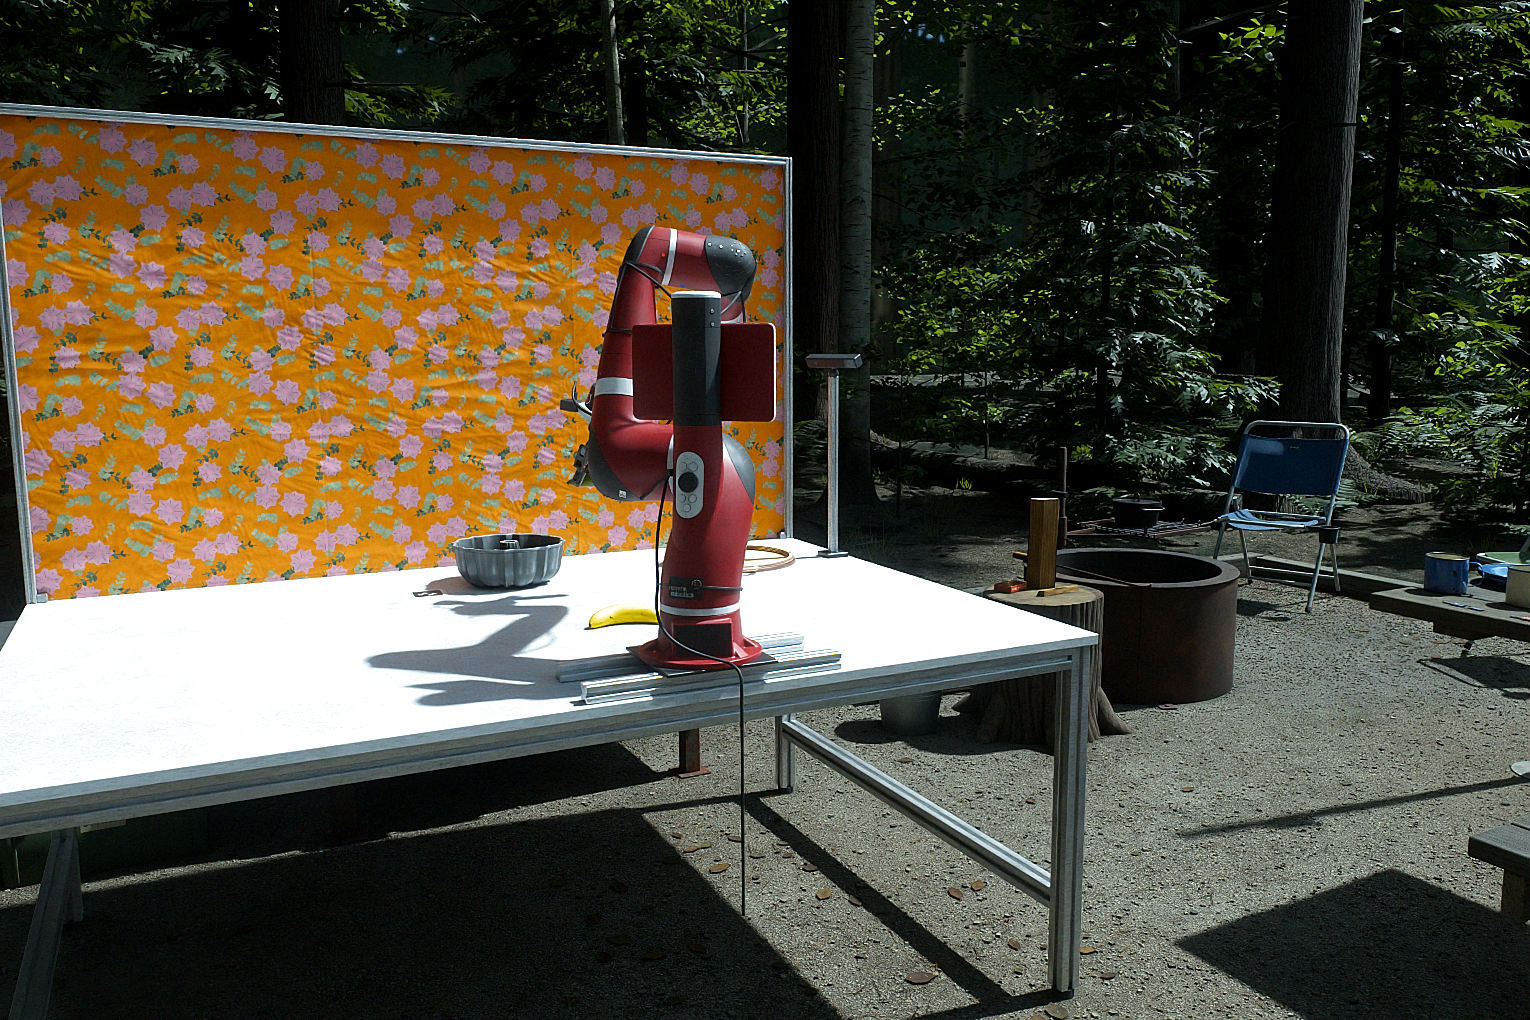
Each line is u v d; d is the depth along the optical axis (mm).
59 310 2599
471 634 2333
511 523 3099
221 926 2729
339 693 1946
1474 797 3455
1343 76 8726
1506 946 2610
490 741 1811
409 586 2794
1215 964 2540
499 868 3022
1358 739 3958
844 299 8031
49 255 2579
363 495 2928
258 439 2807
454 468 3017
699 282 2206
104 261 2625
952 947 2618
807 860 3059
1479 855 2112
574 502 3167
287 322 2804
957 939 2653
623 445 2068
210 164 2693
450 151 2918
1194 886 2903
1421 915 2750
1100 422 8429
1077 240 8138
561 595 2687
